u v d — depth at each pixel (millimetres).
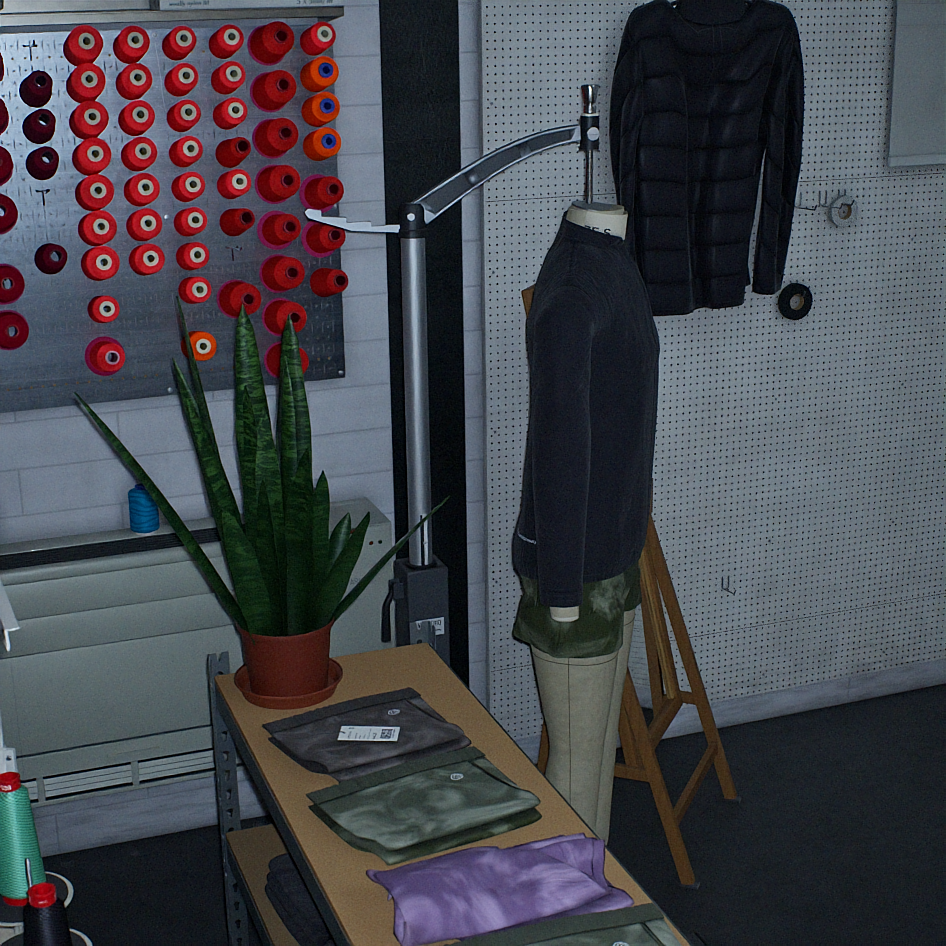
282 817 2264
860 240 4153
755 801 4072
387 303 3771
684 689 4356
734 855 3824
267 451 2481
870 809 4021
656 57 3681
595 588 2991
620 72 3715
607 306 2823
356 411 3818
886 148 4102
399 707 2518
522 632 3078
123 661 3575
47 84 3177
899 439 4376
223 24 3455
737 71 3790
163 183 3486
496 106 3700
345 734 2410
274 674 2580
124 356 3439
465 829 2166
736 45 3756
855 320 4216
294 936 2482
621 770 3672
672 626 3994
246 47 3466
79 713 3573
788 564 4361
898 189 4149
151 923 3580
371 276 3736
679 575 4245
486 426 3921
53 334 3493
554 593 2841
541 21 3680
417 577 3074
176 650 3613
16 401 3505
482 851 2054
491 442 3939
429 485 3058
